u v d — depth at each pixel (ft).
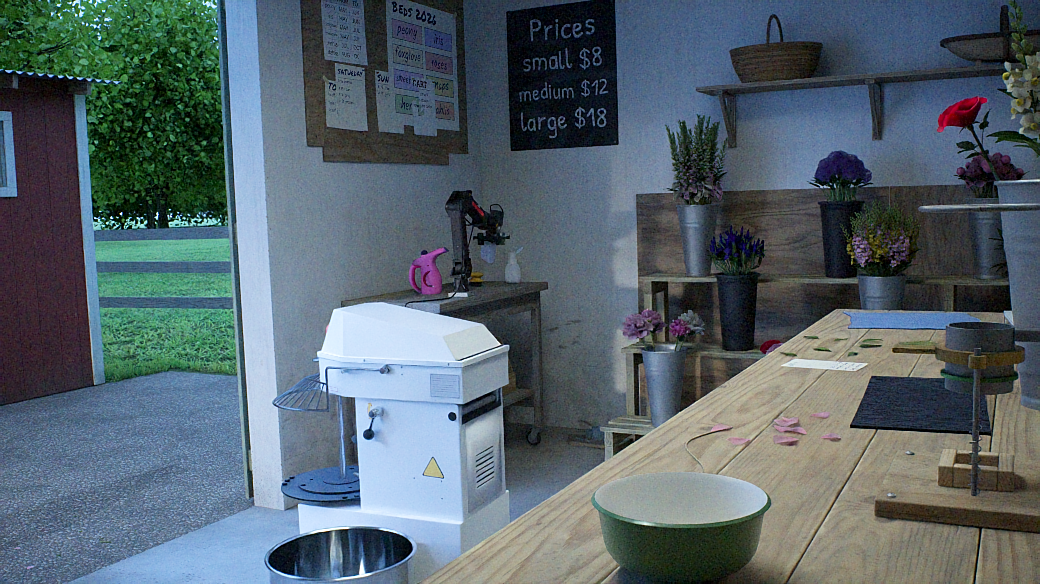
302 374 13.111
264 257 12.490
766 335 15.211
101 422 18.527
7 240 20.450
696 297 15.681
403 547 9.142
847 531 2.960
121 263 31.839
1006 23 12.319
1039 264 4.314
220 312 38.024
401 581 8.450
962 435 4.056
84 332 22.254
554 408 17.124
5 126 20.281
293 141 12.857
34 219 21.027
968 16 13.401
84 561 11.040
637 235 16.042
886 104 14.042
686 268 14.700
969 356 3.025
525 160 16.883
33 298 21.043
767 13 14.700
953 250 13.804
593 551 2.875
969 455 3.299
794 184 14.787
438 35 15.892
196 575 10.554
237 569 10.711
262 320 12.618
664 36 15.493
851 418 4.443
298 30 12.890
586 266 16.553
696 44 15.265
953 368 3.162
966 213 13.672
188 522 12.388
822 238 14.654
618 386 16.507
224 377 23.213
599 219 16.352
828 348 6.464
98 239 32.255
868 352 6.247
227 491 13.734
